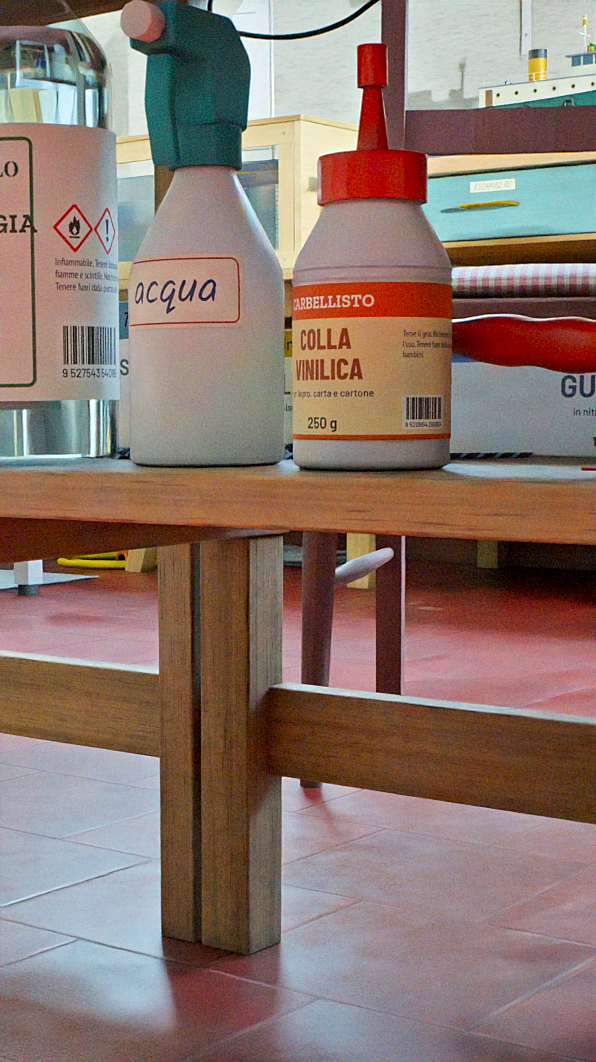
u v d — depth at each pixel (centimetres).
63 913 129.0
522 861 141.3
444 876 137.3
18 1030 105.0
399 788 111.5
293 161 339.7
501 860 141.8
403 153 66.2
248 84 74.3
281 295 73.6
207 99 71.8
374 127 67.4
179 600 118.1
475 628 283.6
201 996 110.6
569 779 103.6
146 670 124.6
